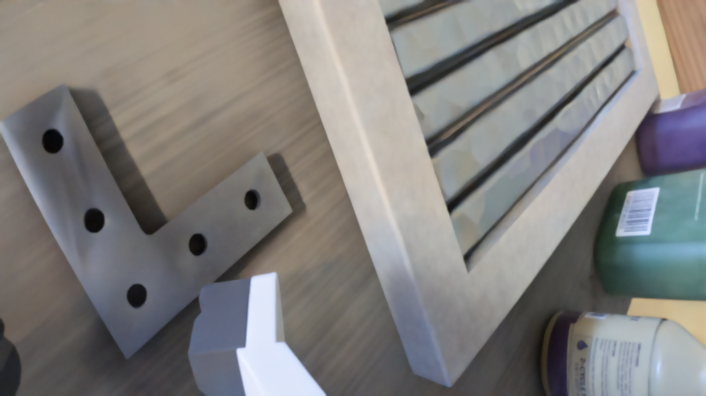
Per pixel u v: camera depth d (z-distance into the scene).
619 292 0.236
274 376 0.056
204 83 0.119
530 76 0.195
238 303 0.068
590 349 0.178
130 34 0.108
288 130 0.133
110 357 0.099
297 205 0.133
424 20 0.149
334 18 0.121
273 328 0.063
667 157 0.279
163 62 0.113
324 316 0.135
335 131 0.135
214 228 0.113
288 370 0.056
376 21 0.130
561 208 0.185
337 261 0.140
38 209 0.093
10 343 0.073
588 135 0.209
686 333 0.155
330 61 0.123
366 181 0.131
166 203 0.111
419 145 0.136
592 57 0.227
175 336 0.109
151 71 0.111
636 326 0.168
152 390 0.104
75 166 0.095
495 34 0.177
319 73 0.130
